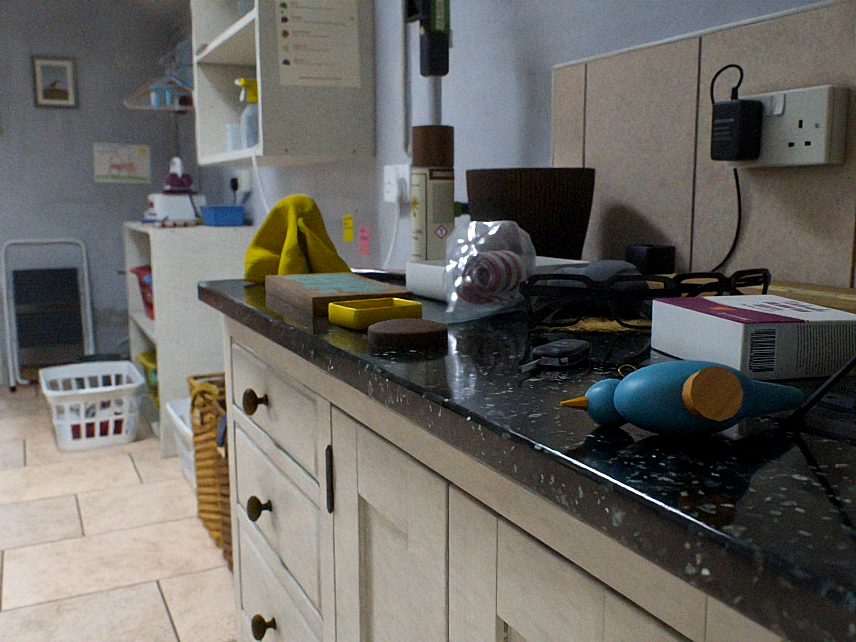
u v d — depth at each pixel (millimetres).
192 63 4067
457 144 1743
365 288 902
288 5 1983
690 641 376
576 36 1356
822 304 772
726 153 981
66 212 4524
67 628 1976
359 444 735
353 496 758
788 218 995
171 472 3079
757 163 989
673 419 400
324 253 1113
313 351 722
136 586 2186
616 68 1257
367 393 612
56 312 4447
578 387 526
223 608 2067
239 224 3246
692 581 318
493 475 522
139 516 2661
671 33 1162
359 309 742
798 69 968
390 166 1977
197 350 3245
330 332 739
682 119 1141
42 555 2377
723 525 308
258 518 1024
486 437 455
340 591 812
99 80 4508
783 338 538
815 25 943
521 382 541
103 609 2065
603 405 424
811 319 547
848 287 929
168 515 2668
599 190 1314
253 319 905
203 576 2240
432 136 1059
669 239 1181
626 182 1255
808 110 920
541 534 477
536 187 1156
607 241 1306
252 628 1043
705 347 576
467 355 632
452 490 575
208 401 2358
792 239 992
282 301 953
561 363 582
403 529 659
